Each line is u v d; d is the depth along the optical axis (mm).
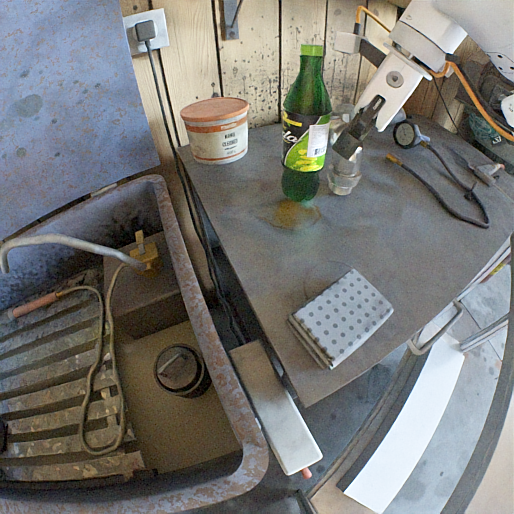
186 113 389
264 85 503
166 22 305
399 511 541
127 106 340
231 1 307
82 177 385
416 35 144
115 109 333
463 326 1046
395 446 579
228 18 338
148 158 429
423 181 398
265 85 504
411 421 624
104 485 235
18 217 353
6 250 202
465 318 1073
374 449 599
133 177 547
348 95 606
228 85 472
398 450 568
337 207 361
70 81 257
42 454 239
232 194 388
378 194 382
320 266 295
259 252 312
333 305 236
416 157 478
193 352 396
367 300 237
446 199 379
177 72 402
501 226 334
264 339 618
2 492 115
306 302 248
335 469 636
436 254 298
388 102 216
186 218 729
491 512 95
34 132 277
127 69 293
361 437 695
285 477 724
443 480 579
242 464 167
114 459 263
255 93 513
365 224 337
